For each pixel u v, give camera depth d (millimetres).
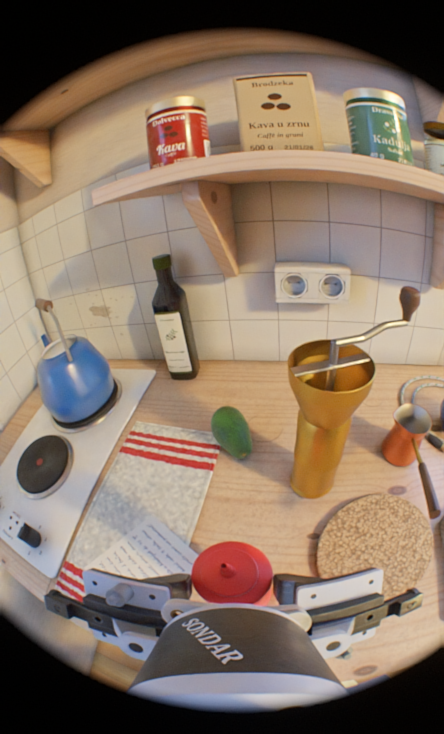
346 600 79
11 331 515
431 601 157
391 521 270
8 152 217
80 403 444
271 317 542
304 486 324
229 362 617
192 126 229
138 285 540
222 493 358
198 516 328
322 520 305
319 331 541
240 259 479
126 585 79
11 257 465
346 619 67
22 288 534
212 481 376
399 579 198
